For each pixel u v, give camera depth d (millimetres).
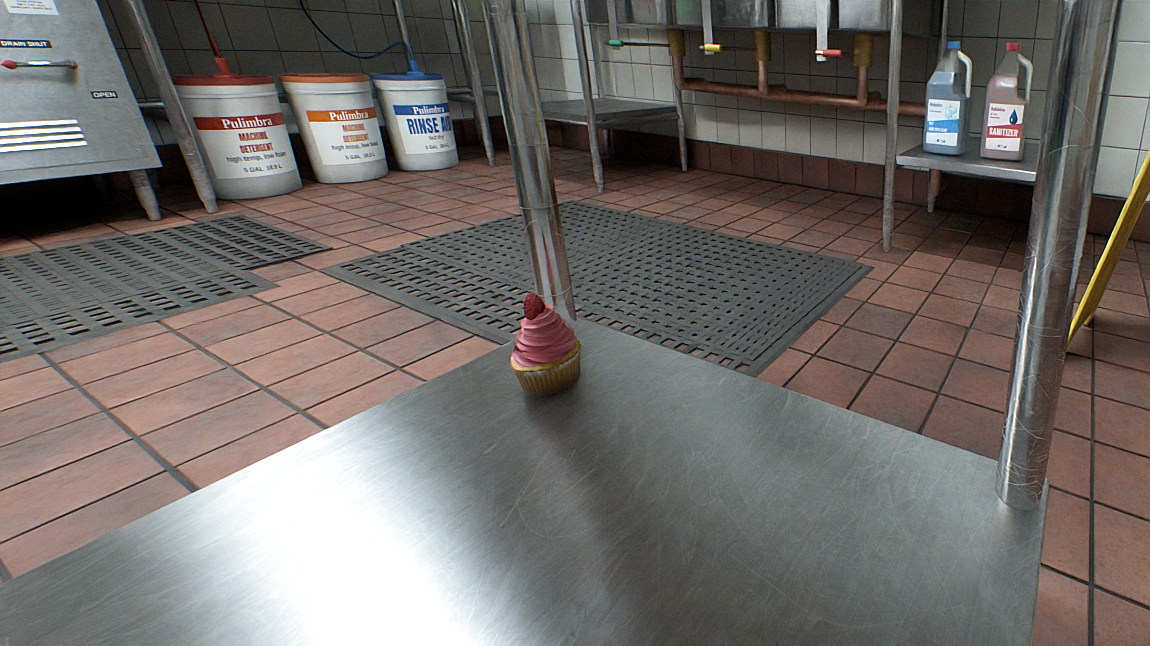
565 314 627
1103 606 672
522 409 499
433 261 1589
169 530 365
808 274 1611
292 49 2509
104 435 874
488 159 2947
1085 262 1831
